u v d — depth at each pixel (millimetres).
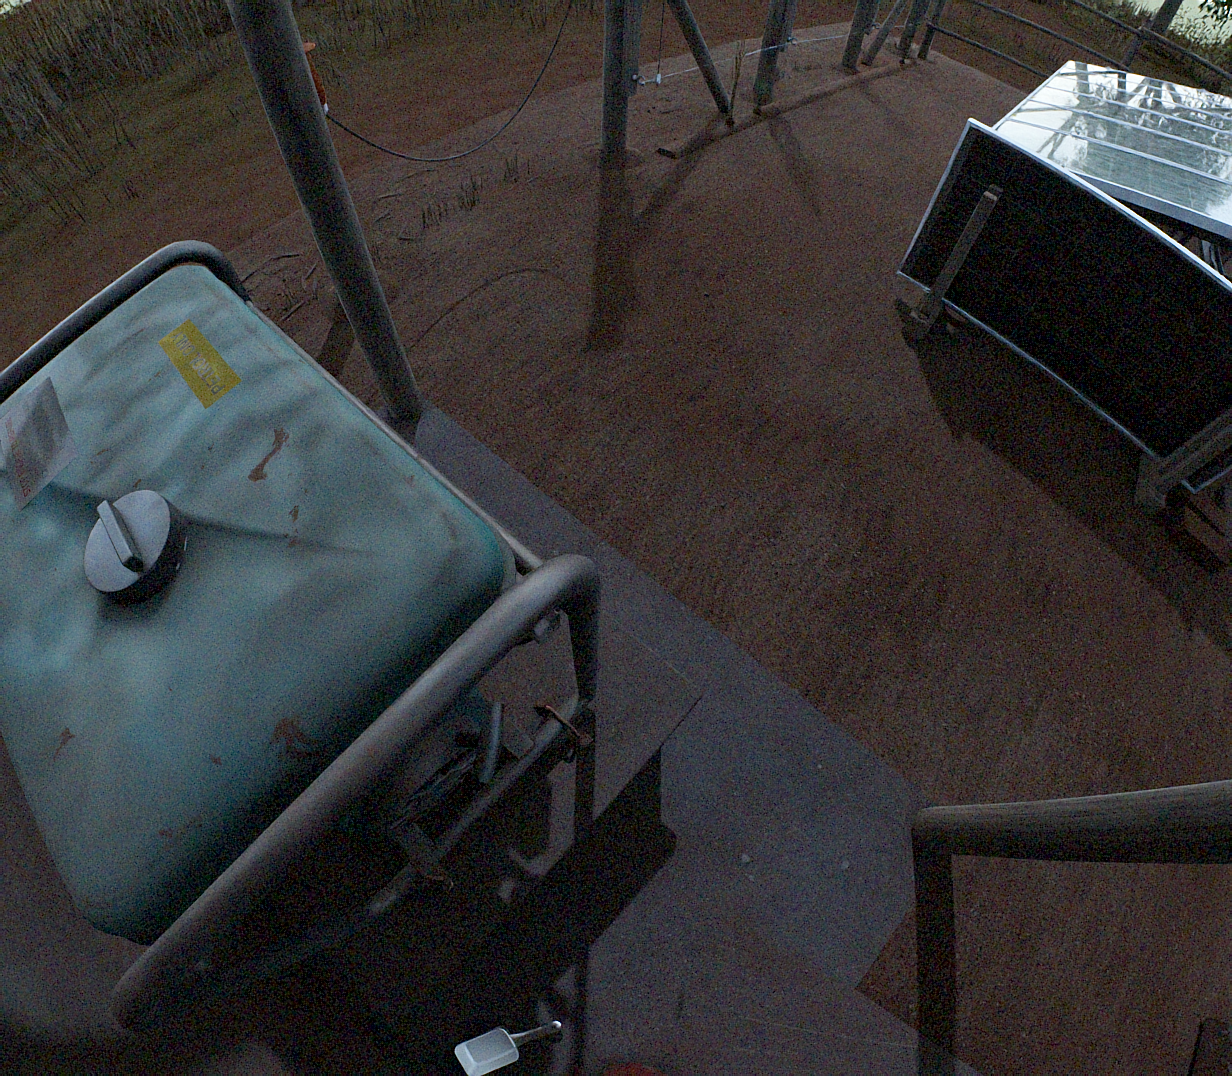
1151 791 434
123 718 247
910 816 895
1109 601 1099
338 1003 713
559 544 1146
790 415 1321
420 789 518
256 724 252
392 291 1505
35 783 222
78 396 359
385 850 627
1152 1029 639
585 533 1159
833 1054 697
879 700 1002
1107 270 1039
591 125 2082
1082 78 1982
